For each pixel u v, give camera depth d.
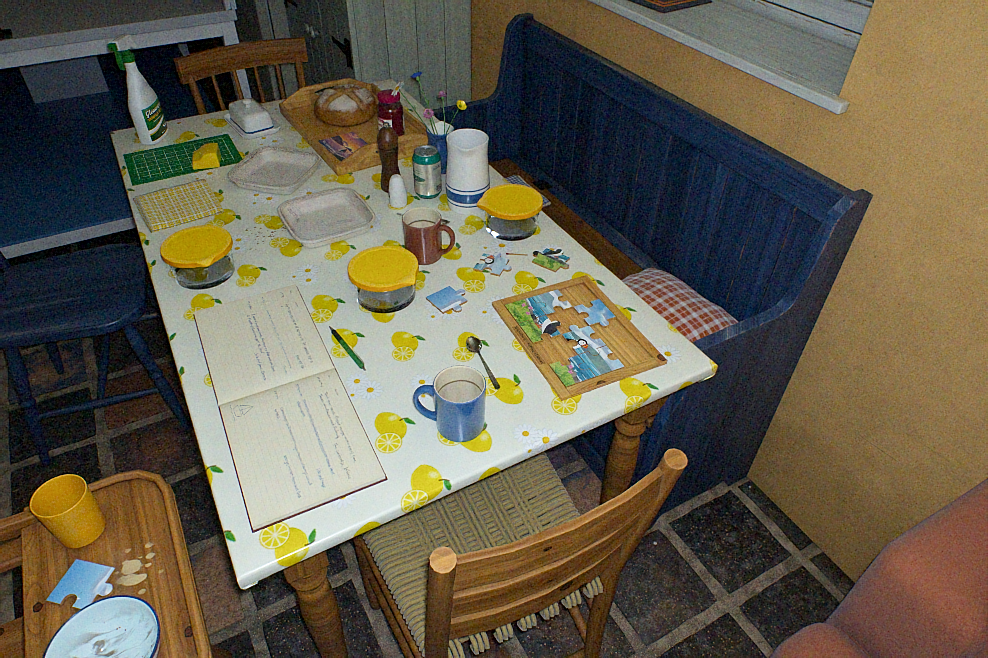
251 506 0.945
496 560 0.817
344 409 1.083
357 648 1.548
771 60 1.453
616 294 1.334
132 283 1.838
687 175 1.720
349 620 1.596
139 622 0.823
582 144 2.088
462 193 1.506
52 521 0.863
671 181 1.781
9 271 1.871
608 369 1.162
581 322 1.262
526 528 1.297
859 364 1.467
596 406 1.109
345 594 1.645
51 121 3.081
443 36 2.492
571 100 2.067
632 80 1.768
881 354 1.410
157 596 0.866
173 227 1.493
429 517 1.309
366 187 1.638
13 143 2.912
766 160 1.465
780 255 1.535
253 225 1.504
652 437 1.508
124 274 1.868
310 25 2.726
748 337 1.405
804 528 1.785
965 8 1.074
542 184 2.270
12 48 2.019
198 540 1.750
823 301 1.481
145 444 1.983
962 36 1.090
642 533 1.041
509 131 2.359
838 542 1.691
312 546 0.913
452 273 1.379
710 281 1.770
